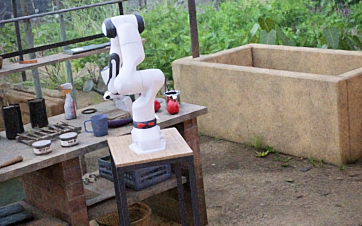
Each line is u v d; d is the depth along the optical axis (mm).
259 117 5696
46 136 3776
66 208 3727
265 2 10498
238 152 5748
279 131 5553
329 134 5144
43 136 3783
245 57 6765
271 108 5560
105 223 4378
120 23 3431
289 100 5381
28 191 4075
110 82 3690
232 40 8514
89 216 3829
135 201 4027
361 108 5199
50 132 3983
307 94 5218
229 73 5852
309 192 4724
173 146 3385
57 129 3870
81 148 3621
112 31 3421
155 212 4648
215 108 6112
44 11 20028
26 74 10512
